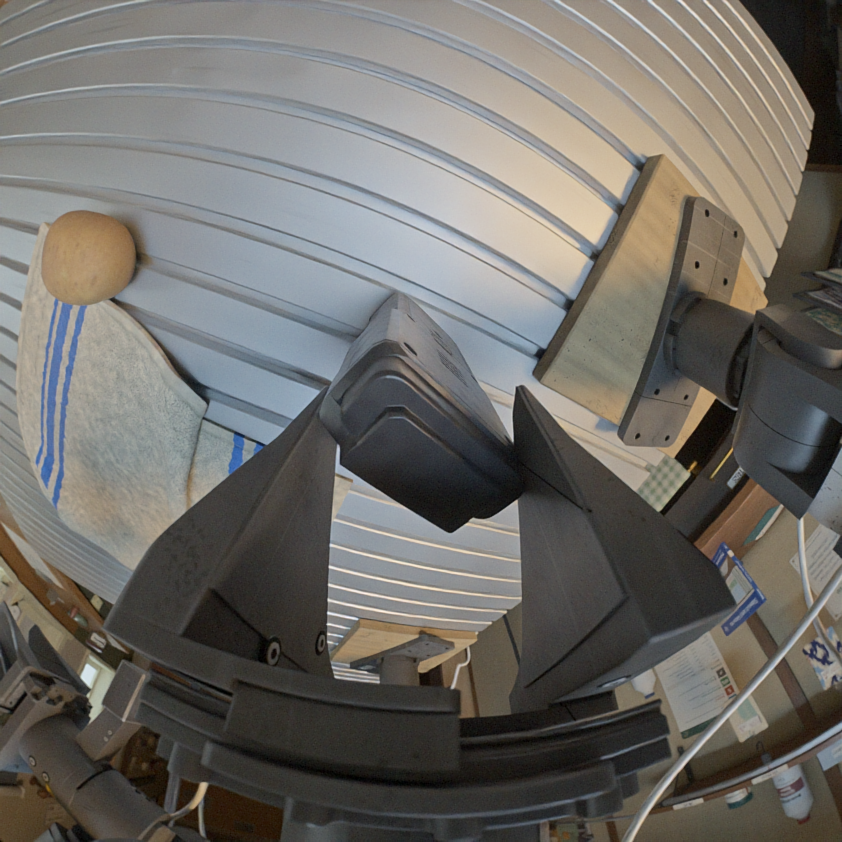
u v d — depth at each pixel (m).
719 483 0.583
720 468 0.593
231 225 0.161
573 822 0.438
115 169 0.111
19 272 0.119
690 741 0.466
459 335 0.200
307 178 0.153
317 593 0.080
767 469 0.095
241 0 0.068
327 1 0.079
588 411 0.236
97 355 0.172
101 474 0.230
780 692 0.307
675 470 0.690
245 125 0.120
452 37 0.102
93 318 0.157
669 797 0.321
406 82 0.126
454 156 0.145
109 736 0.066
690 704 0.568
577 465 0.062
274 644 0.053
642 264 0.163
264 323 0.185
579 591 0.050
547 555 0.068
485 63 0.119
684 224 0.144
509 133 0.146
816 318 0.371
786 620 0.428
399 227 0.165
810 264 0.554
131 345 0.174
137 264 0.151
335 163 0.142
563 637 0.054
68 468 0.224
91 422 0.200
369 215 0.160
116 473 0.230
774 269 0.733
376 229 0.164
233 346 0.202
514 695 0.083
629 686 0.841
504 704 1.392
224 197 0.142
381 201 0.166
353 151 0.139
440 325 0.196
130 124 0.097
